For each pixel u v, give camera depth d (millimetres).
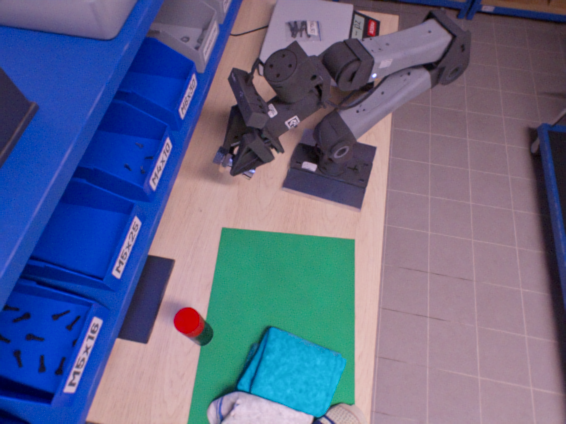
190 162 940
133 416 685
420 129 2137
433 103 2227
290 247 835
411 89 741
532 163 2035
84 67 392
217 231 854
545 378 1547
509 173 2005
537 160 2044
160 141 630
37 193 323
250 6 1219
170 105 667
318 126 796
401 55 634
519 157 2053
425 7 2632
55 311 501
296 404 642
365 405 696
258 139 624
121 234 553
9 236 304
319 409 656
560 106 2223
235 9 794
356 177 891
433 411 1489
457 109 2207
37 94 374
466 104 2225
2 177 330
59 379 463
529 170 2014
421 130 2134
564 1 2413
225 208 881
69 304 505
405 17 2582
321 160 874
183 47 662
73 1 366
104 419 683
